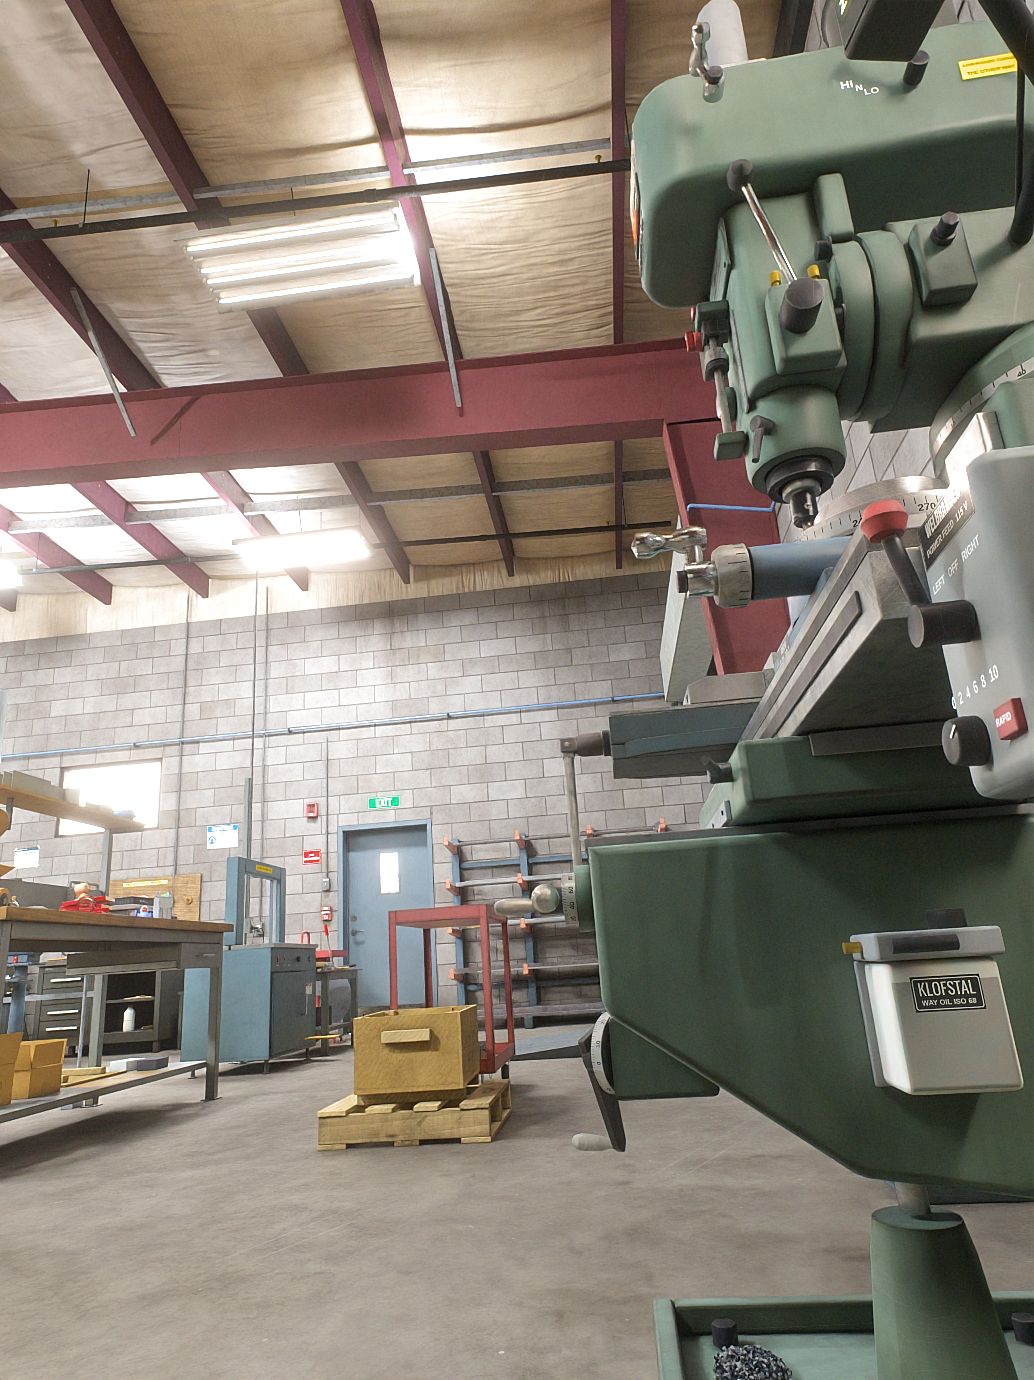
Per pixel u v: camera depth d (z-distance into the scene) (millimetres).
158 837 9452
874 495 793
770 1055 850
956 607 499
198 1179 2728
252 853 9275
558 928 8679
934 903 872
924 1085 754
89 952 4412
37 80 4465
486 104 4638
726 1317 1148
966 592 506
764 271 1187
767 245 1199
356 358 6552
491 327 6277
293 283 5004
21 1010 6782
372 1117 3049
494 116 4701
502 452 7847
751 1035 857
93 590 10020
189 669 9991
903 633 599
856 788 835
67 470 6453
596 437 6138
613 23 4052
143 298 5919
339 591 10072
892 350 1137
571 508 8801
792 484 1163
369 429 6314
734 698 1268
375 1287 1689
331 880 9090
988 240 1136
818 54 1220
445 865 8994
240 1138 3384
